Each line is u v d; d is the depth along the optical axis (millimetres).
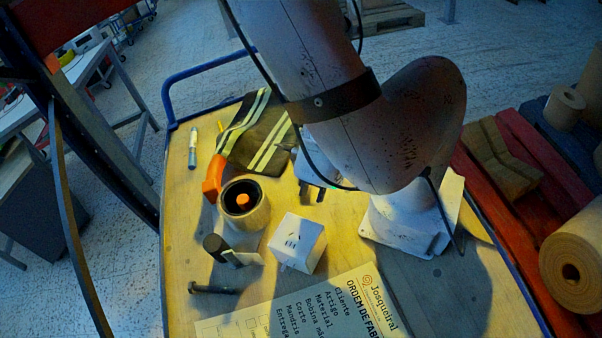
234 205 490
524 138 1086
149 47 3246
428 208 358
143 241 1283
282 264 402
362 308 354
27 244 1036
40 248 1112
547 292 652
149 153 1731
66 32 425
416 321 330
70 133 618
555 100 1022
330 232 450
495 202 928
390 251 409
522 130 1119
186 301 407
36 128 2681
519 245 793
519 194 872
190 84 2223
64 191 491
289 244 383
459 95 223
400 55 1954
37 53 423
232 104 734
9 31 386
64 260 1268
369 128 175
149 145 1789
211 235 422
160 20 4171
